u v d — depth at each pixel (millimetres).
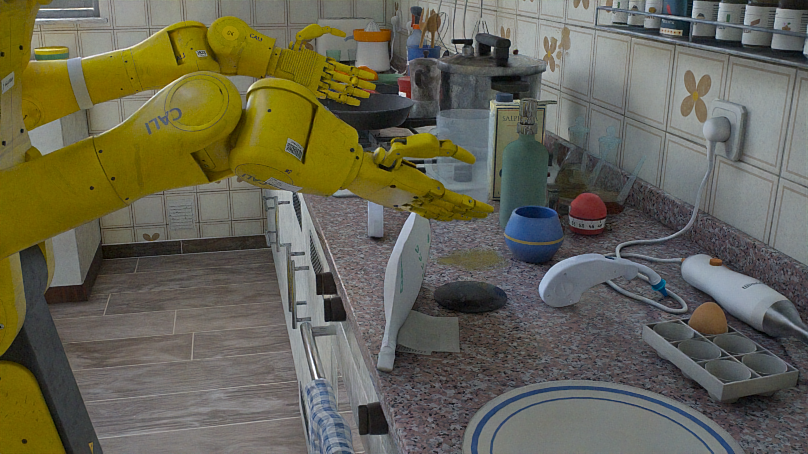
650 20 1248
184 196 3599
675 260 1122
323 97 1397
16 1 937
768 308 904
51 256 1101
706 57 1211
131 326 2945
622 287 1071
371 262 1153
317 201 1442
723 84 1173
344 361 1264
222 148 782
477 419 722
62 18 3240
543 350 895
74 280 3043
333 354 1408
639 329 947
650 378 835
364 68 2913
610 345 907
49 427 1030
